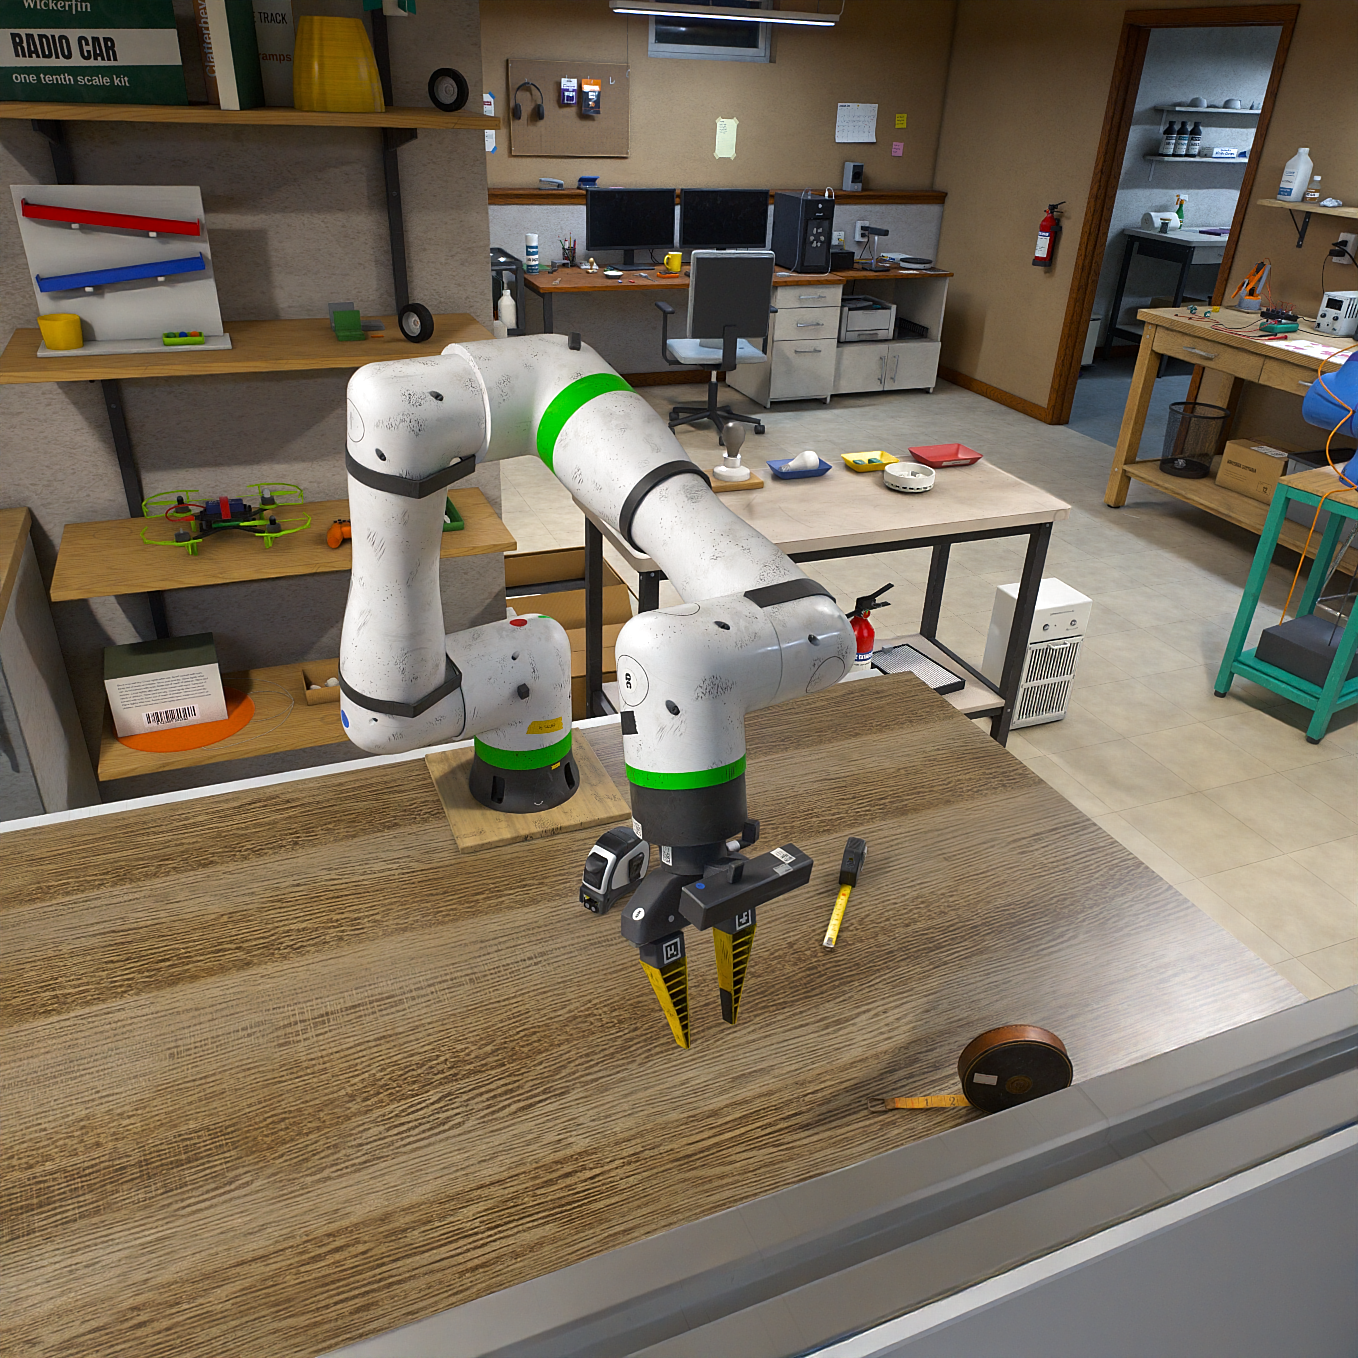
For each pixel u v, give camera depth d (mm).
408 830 1490
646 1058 1163
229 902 1350
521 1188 1023
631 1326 259
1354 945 2613
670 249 6609
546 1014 1211
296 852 1439
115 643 2506
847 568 4497
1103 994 1271
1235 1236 297
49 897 1345
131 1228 973
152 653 2384
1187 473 4990
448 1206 1004
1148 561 4693
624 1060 1159
